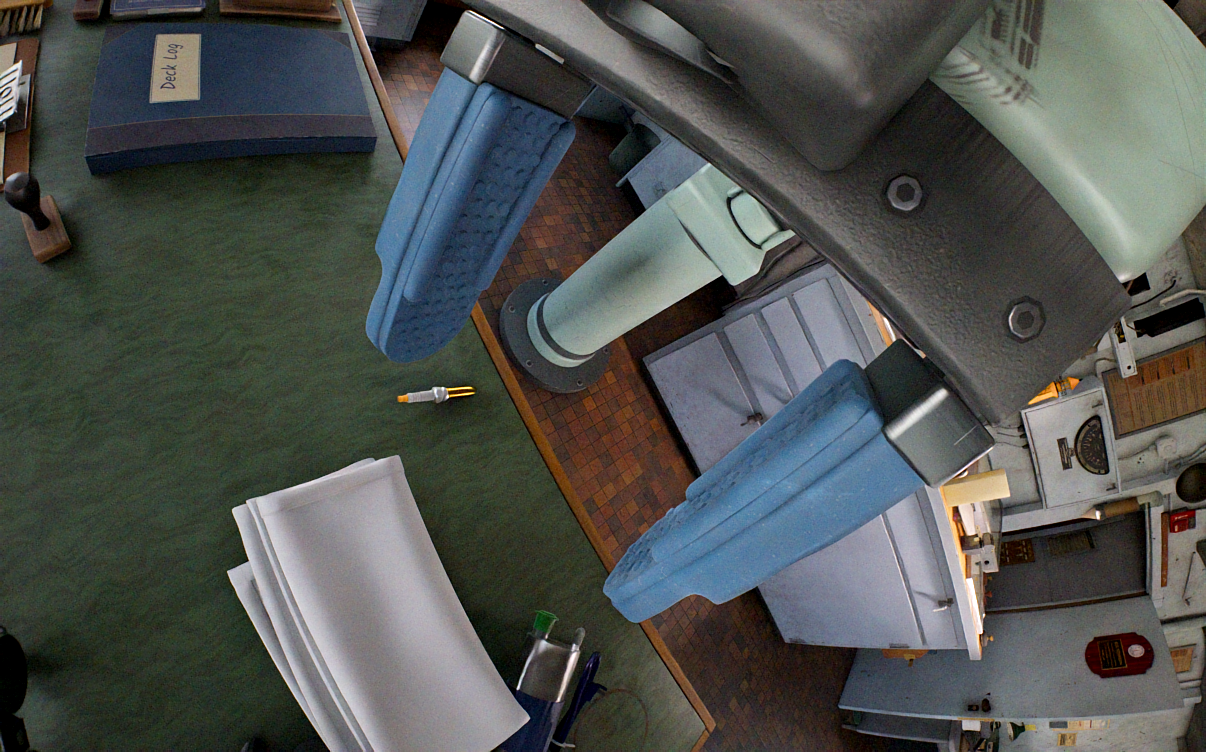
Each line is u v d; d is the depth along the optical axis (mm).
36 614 105
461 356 390
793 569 1612
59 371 155
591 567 406
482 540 344
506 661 316
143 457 188
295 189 315
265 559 200
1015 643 1668
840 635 1556
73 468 151
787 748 1653
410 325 92
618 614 406
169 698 148
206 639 181
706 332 1523
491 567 340
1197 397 989
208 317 243
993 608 2022
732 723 1490
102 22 176
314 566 199
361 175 367
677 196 880
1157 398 1133
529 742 252
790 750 1662
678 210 902
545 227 1729
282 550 191
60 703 94
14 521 111
